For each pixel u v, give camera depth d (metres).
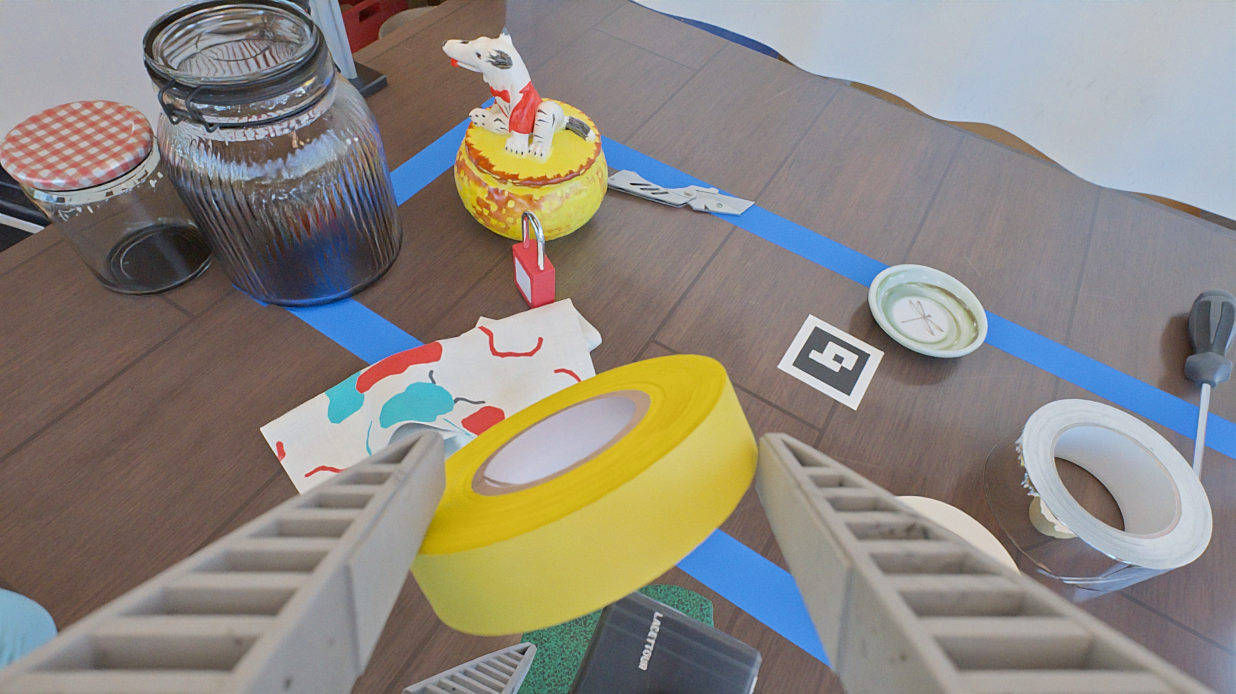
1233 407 0.526
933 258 0.599
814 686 0.376
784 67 0.773
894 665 0.079
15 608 0.132
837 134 0.702
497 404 0.462
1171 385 0.534
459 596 0.126
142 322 0.482
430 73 0.702
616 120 0.681
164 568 0.383
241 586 0.084
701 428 0.128
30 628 0.134
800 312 0.546
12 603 0.132
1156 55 0.599
